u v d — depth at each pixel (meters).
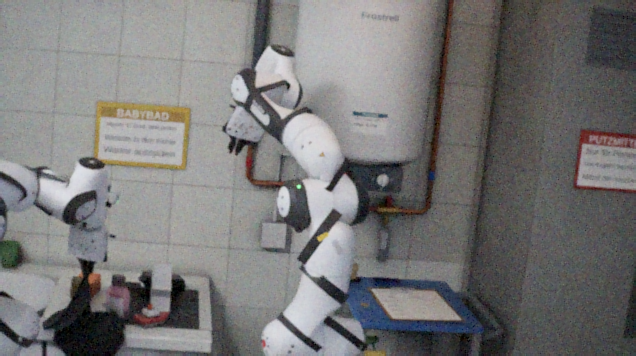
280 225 3.283
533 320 2.905
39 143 3.169
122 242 3.264
